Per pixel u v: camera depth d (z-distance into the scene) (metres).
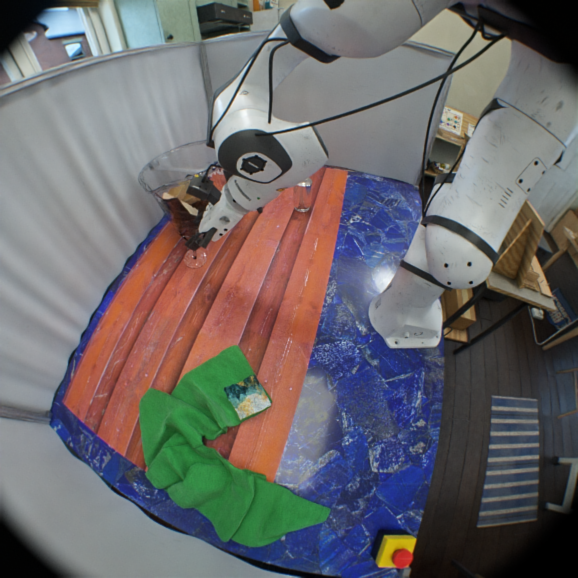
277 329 0.558
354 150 0.914
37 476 0.180
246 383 0.466
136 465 0.357
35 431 0.292
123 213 0.634
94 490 0.266
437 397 0.434
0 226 0.242
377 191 0.891
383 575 0.203
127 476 0.337
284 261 0.676
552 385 0.927
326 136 0.894
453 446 0.895
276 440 0.412
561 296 1.187
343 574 0.217
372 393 0.459
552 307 0.552
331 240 0.721
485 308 1.393
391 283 0.469
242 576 0.198
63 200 0.393
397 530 0.263
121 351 0.522
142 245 0.750
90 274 0.563
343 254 0.687
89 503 0.220
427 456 0.358
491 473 0.725
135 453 0.374
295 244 0.714
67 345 0.487
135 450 0.378
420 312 0.432
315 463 0.381
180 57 0.540
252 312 0.585
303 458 0.389
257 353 0.524
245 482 0.321
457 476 0.781
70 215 0.431
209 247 0.721
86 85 0.304
